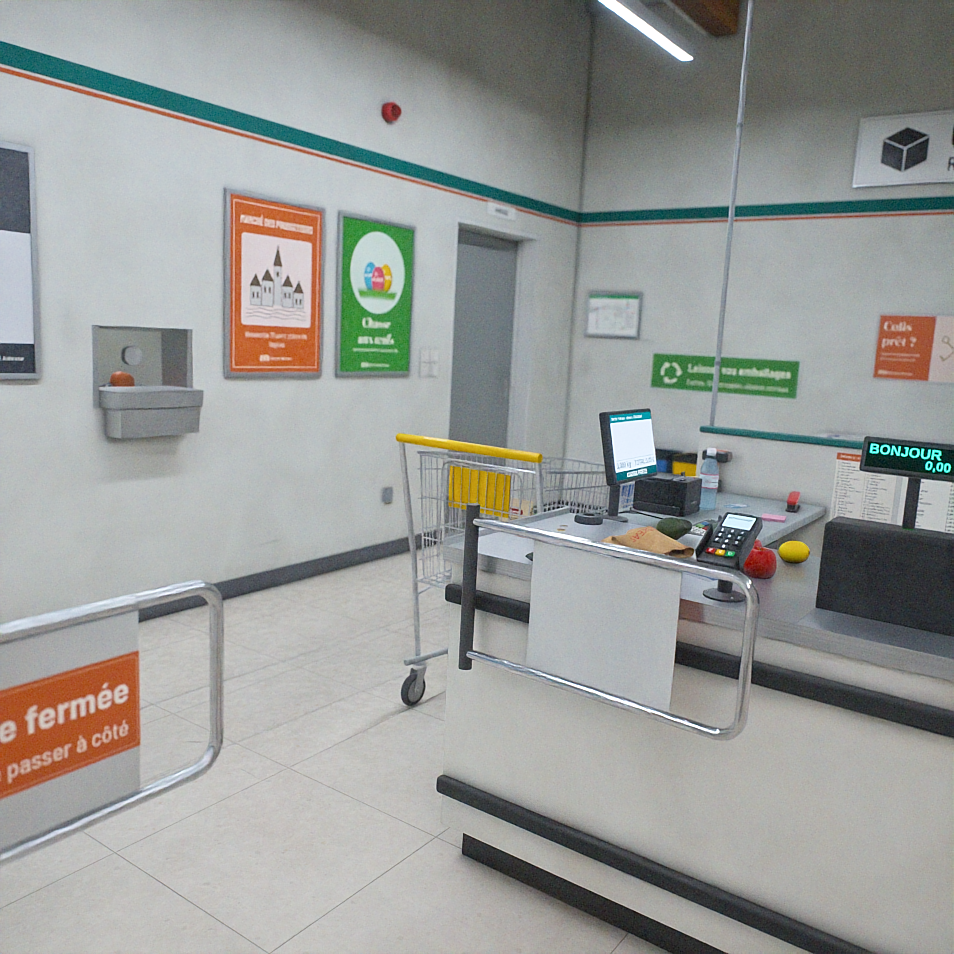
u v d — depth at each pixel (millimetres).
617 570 1848
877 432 5673
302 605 4396
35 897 2094
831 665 1684
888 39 5400
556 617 1955
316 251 4588
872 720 1650
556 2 6103
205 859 2276
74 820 1316
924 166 5338
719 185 6102
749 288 6056
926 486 3057
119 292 3729
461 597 2160
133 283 3776
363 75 4708
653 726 1922
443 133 5310
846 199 5635
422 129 5151
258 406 4429
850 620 1745
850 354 5719
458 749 2257
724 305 3421
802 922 1771
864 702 1627
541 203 6290
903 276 5490
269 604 4385
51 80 3379
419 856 2336
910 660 1589
